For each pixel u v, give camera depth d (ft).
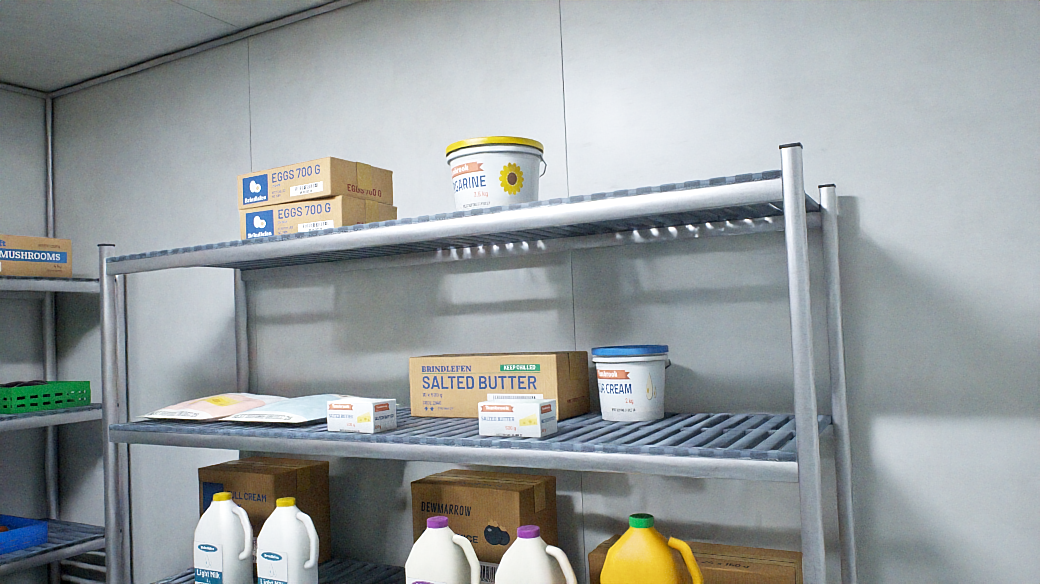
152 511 8.409
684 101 5.575
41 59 8.305
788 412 5.193
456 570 4.743
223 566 5.784
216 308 7.955
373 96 6.983
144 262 6.051
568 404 5.373
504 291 6.284
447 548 4.784
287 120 7.502
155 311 8.432
